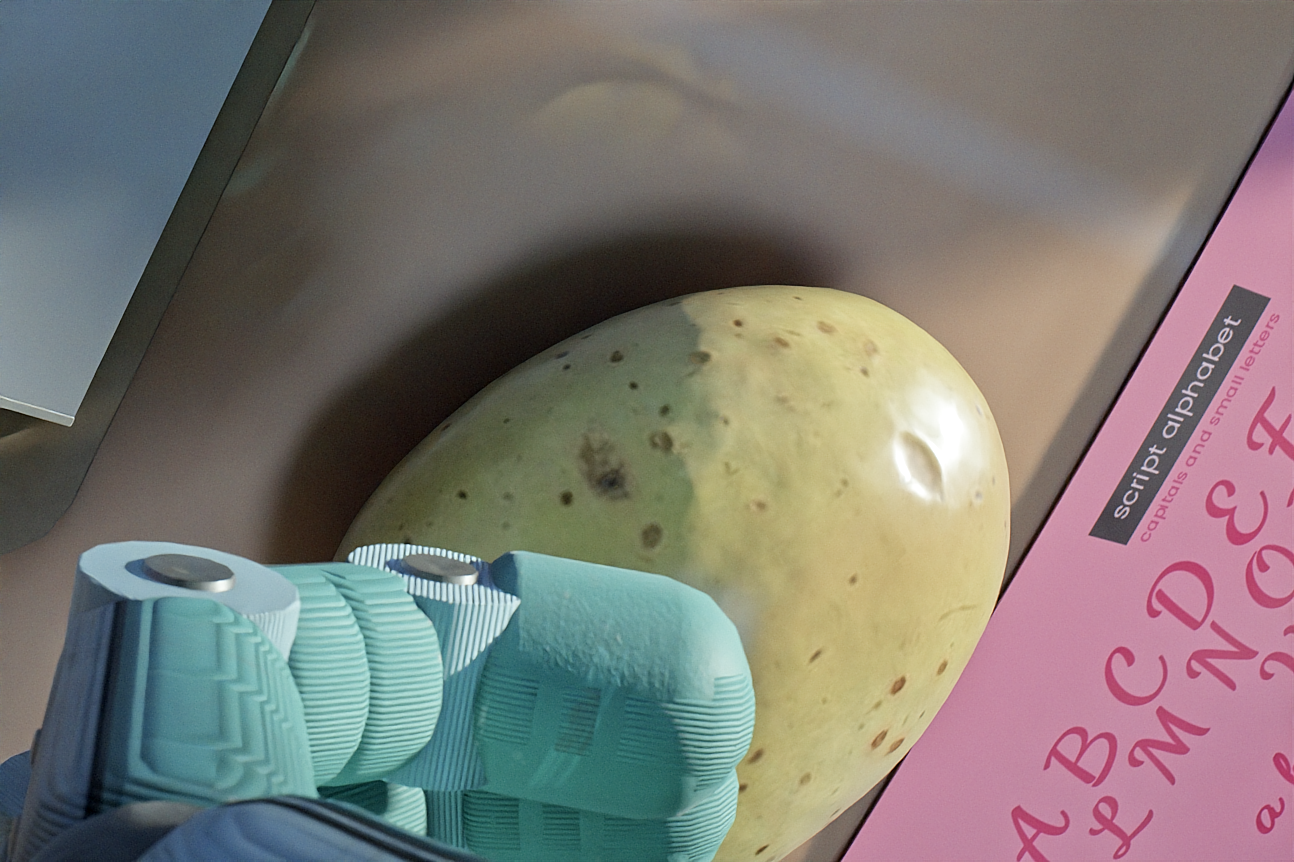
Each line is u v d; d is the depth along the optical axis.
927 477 0.216
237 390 0.249
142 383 0.245
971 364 0.280
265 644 0.101
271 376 0.249
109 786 0.077
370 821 0.068
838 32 0.253
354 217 0.244
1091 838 0.325
